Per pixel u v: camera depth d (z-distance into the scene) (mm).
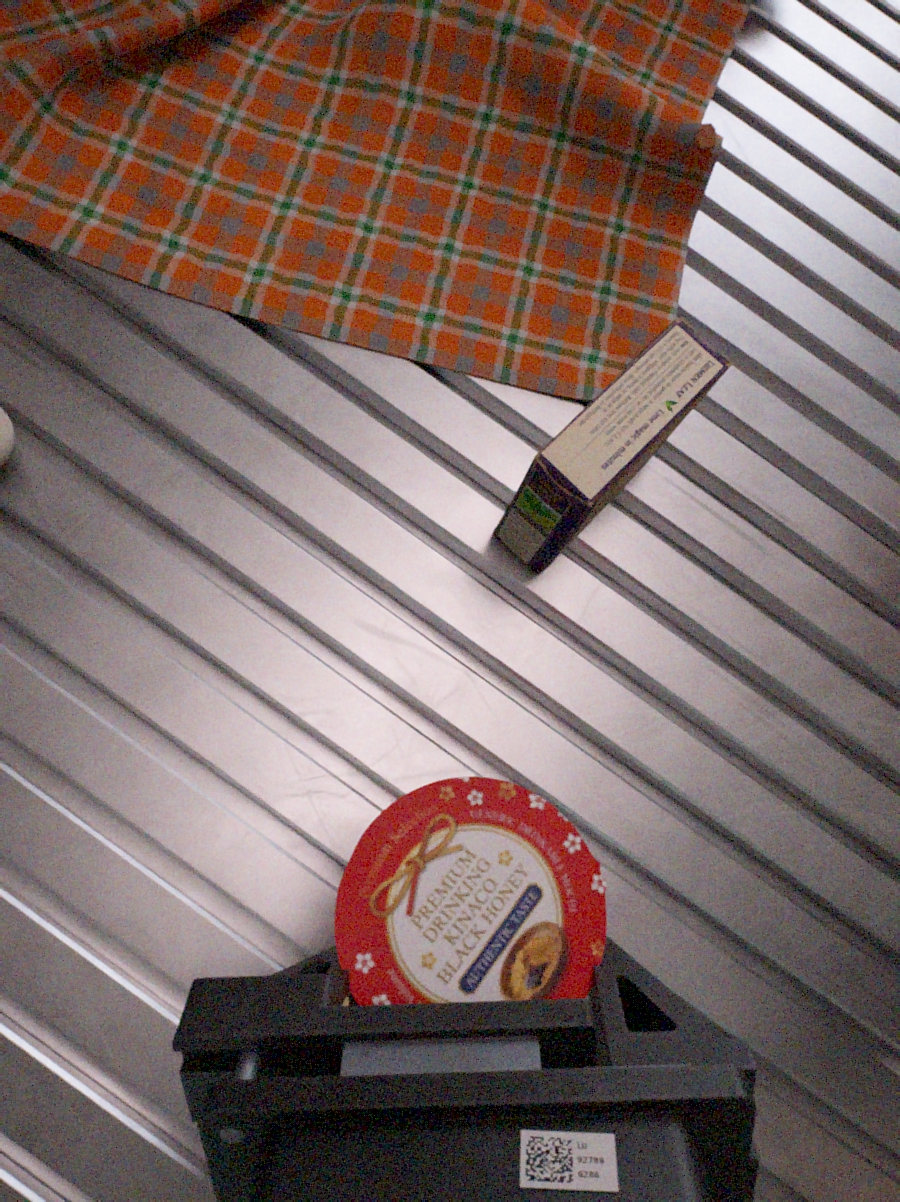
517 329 407
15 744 335
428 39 415
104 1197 291
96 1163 293
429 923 227
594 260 425
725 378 422
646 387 327
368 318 395
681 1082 171
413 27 413
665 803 373
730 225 454
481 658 372
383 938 224
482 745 354
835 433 434
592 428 318
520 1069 178
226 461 367
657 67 466
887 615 413
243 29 426
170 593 348
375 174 417
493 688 361
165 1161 297
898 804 379
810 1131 336
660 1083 171
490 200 424
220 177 401
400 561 369
